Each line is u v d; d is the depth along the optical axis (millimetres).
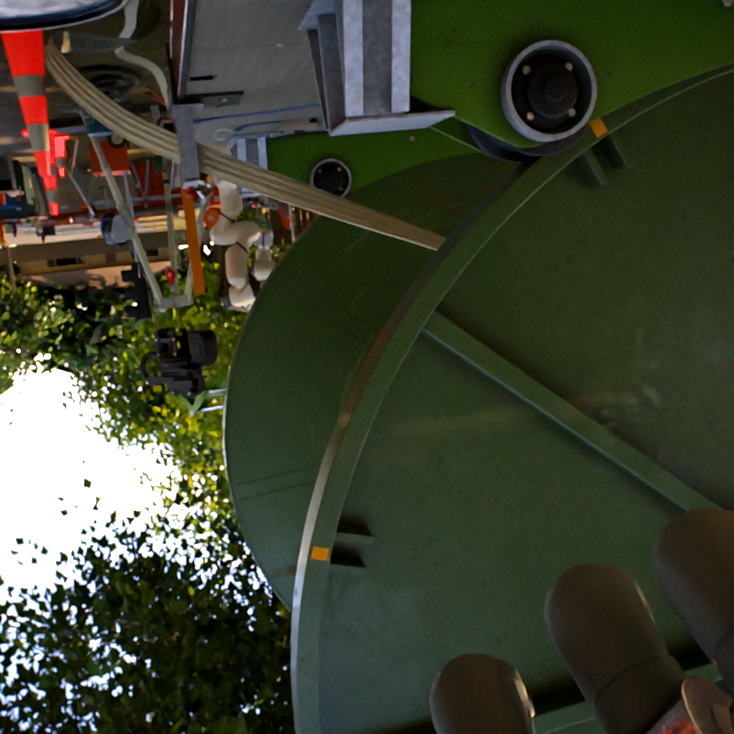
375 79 1486
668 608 1848
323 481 1626
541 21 1543
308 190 2500
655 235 1743
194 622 12132
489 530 1749
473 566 1751
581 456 1769
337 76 1639
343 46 1426
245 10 1571
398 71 1458
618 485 1792
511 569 1768
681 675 129
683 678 129
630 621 134
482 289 1687
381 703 1748
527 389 1671
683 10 1591
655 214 1738
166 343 9261
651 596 1837
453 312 1682
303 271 3671
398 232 2476
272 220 15499
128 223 8869
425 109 1667
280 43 1872
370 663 1733
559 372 1738
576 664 136
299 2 1555
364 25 1472
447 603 1750
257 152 3524
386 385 1603
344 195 3594
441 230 3765
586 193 1705
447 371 1693
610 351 1754
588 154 1646
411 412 1689
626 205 1724
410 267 3758
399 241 3735
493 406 1720
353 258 3706
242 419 3695
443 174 3738
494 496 1742
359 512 1692
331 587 1699
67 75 2594
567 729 1836
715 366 1803
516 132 1558
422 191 3729
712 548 119
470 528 1740
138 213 14287
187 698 11771
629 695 128
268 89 2442
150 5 4312
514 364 1664
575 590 139
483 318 1695
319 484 1649
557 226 1702
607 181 1660
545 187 1688
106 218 8757
